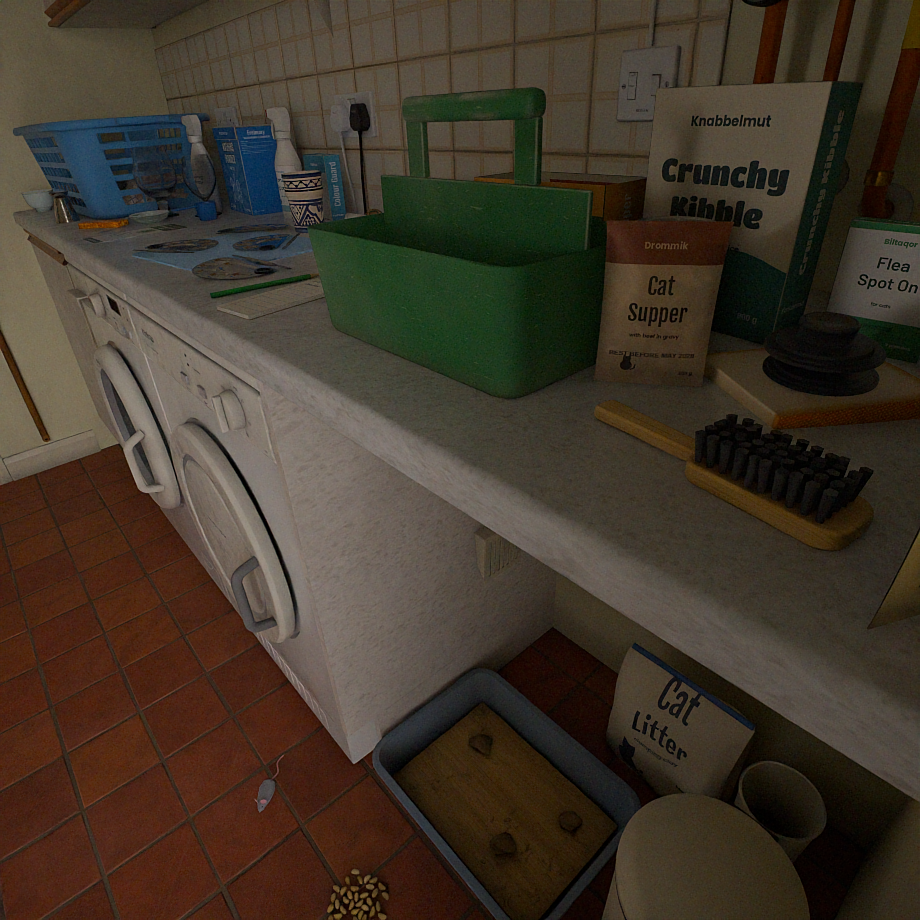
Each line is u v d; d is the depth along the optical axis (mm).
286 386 558
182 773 1136
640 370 472
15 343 1978
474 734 1161
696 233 412
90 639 1447
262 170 1402
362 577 900
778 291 522
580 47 808
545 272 412
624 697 1038
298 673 1176
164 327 948
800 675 242
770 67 598
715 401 451
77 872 980
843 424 411
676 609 282
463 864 892
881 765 227
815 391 423
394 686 1070
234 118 1650
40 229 1476
